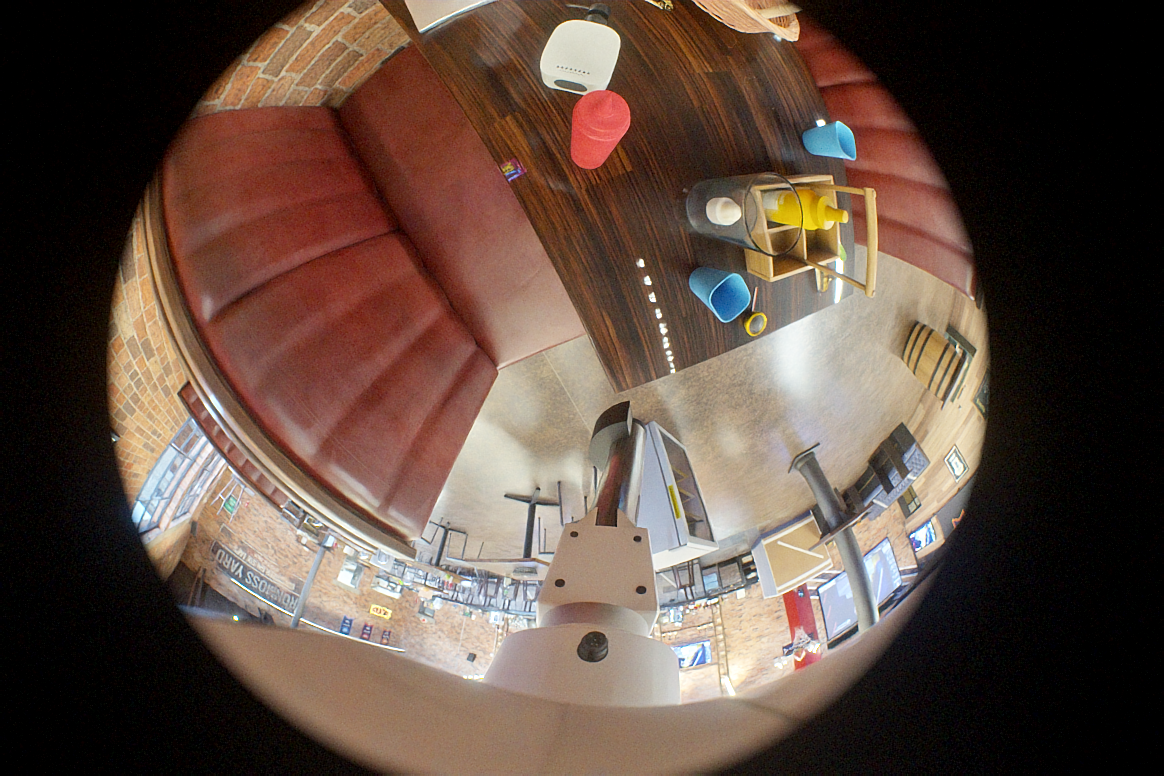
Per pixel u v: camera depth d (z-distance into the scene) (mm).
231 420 179
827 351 1165
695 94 190
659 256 359
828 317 1026
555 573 120
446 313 696
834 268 295
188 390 492
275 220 246
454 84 207
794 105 131
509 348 826
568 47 150
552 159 288
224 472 3336
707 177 273
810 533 2842
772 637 2366
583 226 345
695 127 227
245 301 207
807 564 2393
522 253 653
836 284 313
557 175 302
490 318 768
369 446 383
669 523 1037
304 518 5868
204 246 113
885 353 1039
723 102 185
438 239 630
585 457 1869
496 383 1502
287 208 272
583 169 294
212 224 116
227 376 186
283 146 209
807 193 159
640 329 436
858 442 1845
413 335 567
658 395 1481
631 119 239
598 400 1529
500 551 3727
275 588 3183
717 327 418
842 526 954
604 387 1469
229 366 178
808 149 174
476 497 2425
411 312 566
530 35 153
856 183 237
